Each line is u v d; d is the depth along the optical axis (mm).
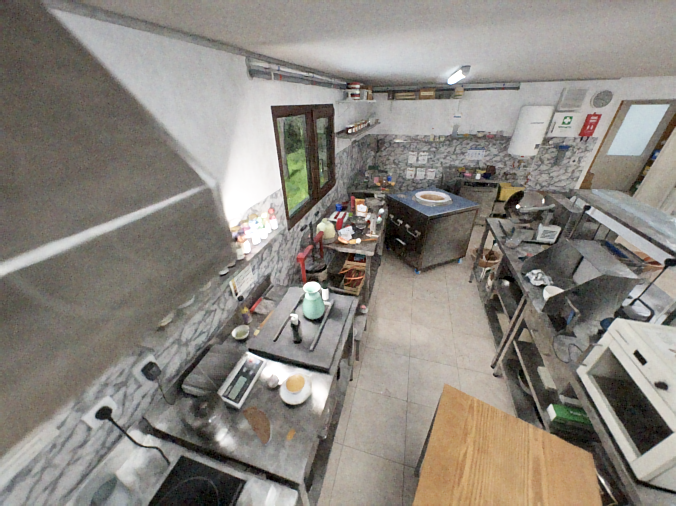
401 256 3621
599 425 1029
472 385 2089
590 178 6038
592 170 6348
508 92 4072
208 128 1173
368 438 1772
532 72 2725
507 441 912
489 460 865
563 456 871
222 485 816
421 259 3231
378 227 2667
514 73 2799
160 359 1080
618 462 928
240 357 1240
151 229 269
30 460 714
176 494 799
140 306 269
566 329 1409
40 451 732
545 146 4246
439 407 1016
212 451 978
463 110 4352
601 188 6469
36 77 248
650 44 1363
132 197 258
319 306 1443
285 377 1227
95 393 853
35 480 730
